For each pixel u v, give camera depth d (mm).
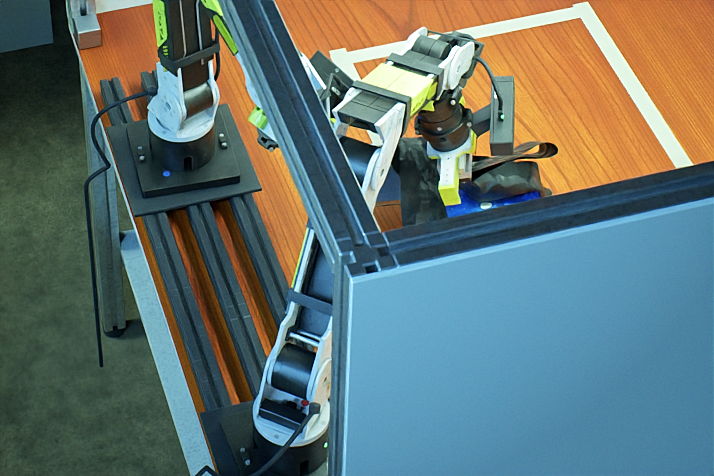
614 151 2831
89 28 2989
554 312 1593
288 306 2284
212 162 2738
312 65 2524
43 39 4119
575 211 1567
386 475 1668
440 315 1551
